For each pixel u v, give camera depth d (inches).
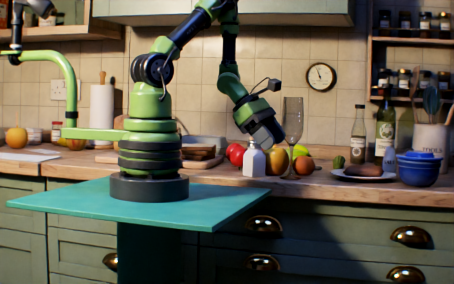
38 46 93.12
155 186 47.58
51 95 92.54
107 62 89.58
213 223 40.85
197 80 85.54
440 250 55.85
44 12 53.07
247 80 83.40
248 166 61.52
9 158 68.79
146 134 48.25
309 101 81.07
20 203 44.77
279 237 60.83
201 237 62.99
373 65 78.16
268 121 55.16
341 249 58.72
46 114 93.47
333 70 79.80
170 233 49.37
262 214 61.19
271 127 54.99
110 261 65.41
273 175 63.24
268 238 60.86
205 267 63.11
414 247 56.83
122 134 49.24
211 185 57.90
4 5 90.14
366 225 58.13
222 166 69.78
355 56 78.78
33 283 69.99
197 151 68.75
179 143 49.76
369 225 58.04
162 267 49.11
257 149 61.36
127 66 88.64
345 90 79.52
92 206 45.06
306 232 59.97
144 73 48.29
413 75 70.44
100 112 85.25
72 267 68.09
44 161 68.44
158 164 48.23
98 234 66.67
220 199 50.34
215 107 85.04
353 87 79.17
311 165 63.55
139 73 48.95
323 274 59.43
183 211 44.67
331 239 59.26
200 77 85.38
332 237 59.22
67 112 51.00
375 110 78.52
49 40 89.77
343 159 70.22
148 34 87.27
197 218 42.32
